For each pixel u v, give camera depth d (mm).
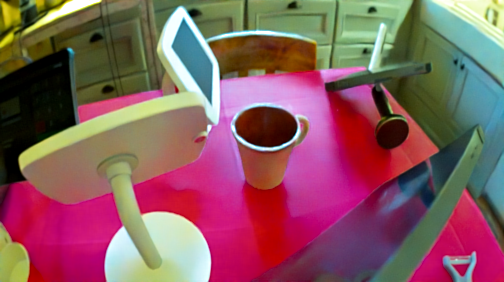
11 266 233
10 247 235
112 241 317
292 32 1470
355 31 1556
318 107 560
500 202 974
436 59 1479
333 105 566
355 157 449
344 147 469
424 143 470
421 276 273
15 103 284
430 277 268
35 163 180
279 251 326
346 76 503
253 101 574
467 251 279
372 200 253
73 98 316
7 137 285
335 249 173
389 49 1680
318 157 451
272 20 1404
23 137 295
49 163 193
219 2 1264
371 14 1498
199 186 407
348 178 415
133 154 260
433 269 276
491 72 972
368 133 497
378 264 100
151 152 275
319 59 1600
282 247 331
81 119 538
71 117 317
